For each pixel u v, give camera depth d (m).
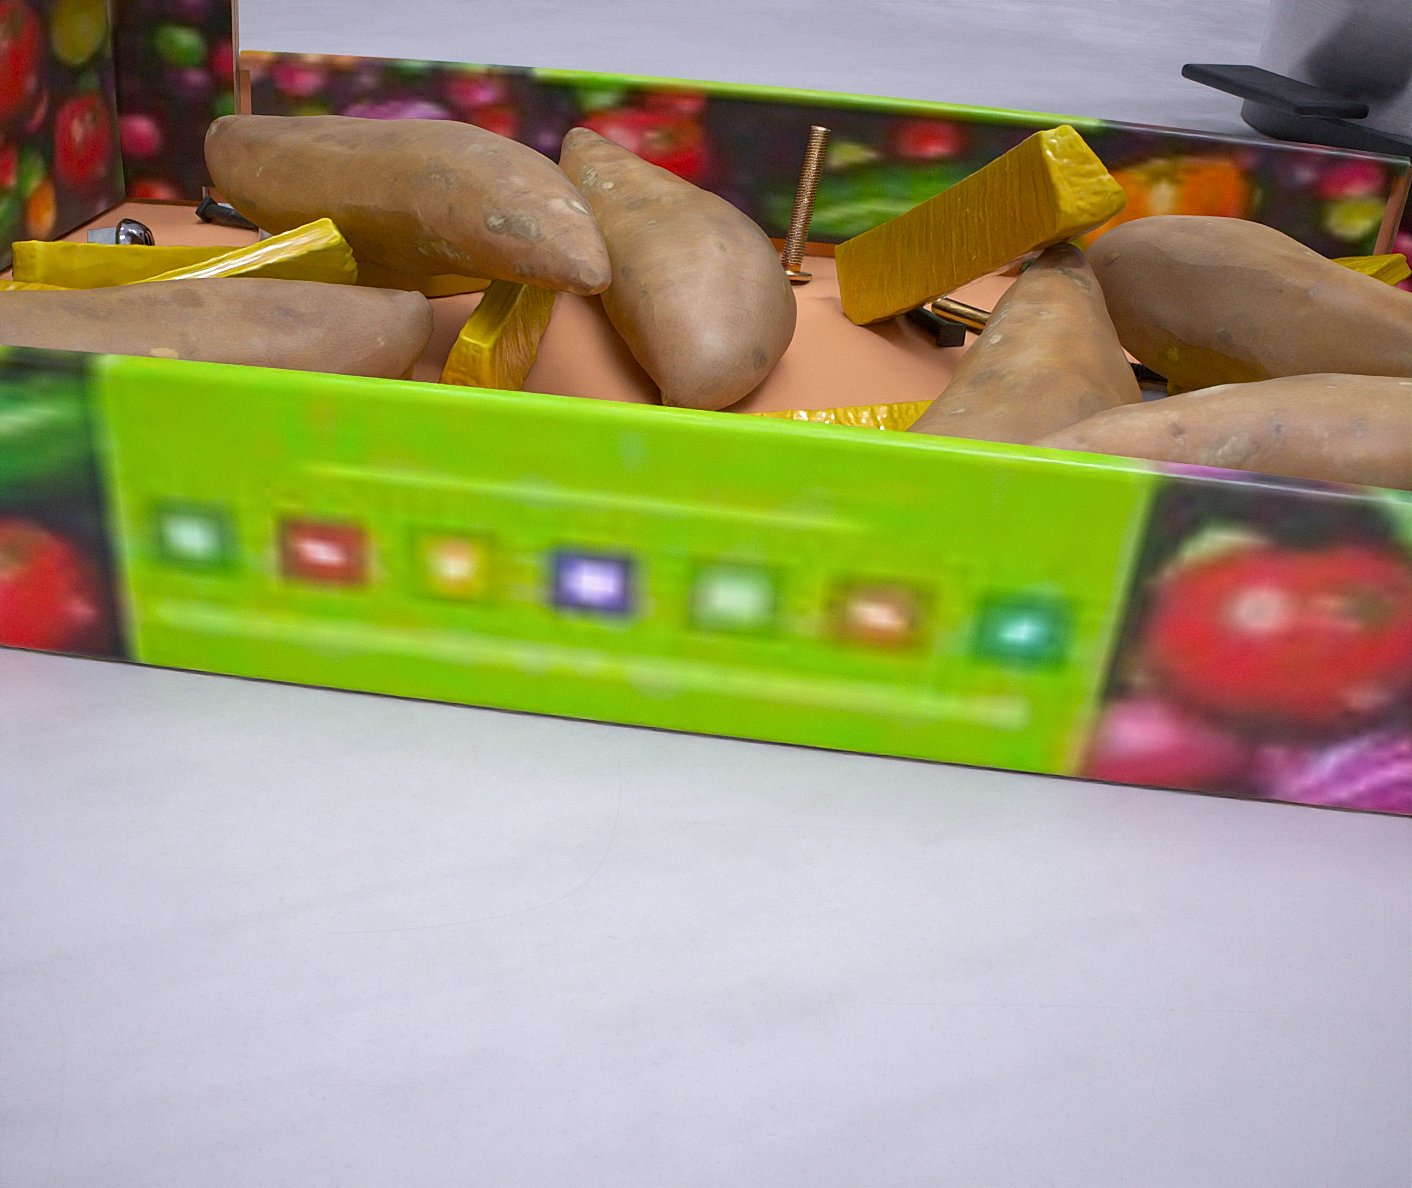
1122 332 0.489
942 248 0.522
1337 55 0.869
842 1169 0.256
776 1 1.238
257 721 0.353
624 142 0.632
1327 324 0.434
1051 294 0.453
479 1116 0.260
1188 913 0.316
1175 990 0.297
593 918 0.305
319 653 0.358
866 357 0.559
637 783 0.343
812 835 0.331
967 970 0.299
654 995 0.288
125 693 0.359
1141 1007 0.292
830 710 0.349
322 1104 0.260
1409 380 0.331
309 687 0.366
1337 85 0.875
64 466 0.339
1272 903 0.320
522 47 1.016
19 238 0.592
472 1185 0.248
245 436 0.329
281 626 0.355
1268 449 0.320
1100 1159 0.260
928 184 0.626
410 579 0.344
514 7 1.149
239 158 0.528
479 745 0.351
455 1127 0.258
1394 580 0.315
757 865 0.322
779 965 0.297
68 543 0.350
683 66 0.988
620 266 0.513
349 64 0.627
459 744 0.351
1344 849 0.337
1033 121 0.607
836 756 0.356
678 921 0.306
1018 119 0.607
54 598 0.359
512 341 0.496
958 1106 0.269
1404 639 0.322
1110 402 0.406
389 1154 0.252
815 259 0.651
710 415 0.317
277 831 0.321
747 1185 0.252
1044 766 0.351
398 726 0.355
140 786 0.330
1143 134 0.604
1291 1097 0.274
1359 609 0.319
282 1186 0.244
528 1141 0.257
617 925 0.304
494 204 0.452
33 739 0.341
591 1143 0.257
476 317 0.482
